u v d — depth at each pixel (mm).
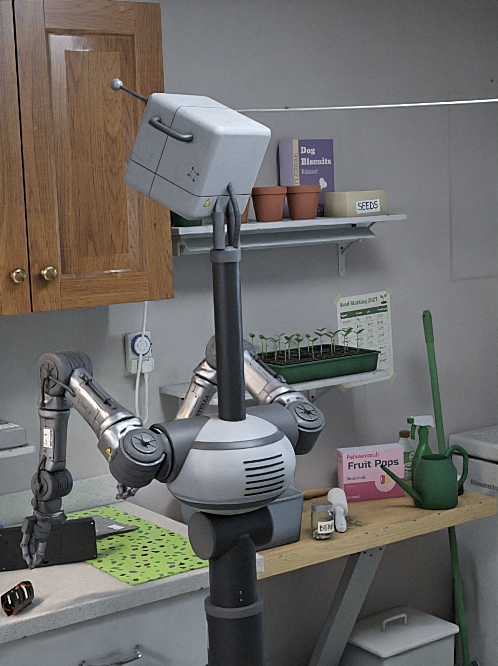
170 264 2807
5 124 2537
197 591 2557
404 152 3641
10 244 2566
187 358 3236
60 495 2265
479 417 3929
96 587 2458
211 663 2236
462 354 3859
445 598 3903
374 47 3538
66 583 2490
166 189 2099
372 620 3643
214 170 2066
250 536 2206
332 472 3573
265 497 2131
